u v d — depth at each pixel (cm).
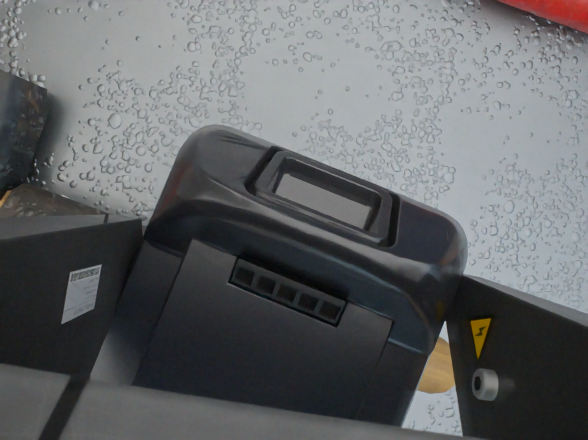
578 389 7.0
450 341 12.0
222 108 25.0
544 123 27.4
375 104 26.0
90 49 23.9
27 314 6.8
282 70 25.2
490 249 27.7
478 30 26.4
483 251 27.6
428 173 26.8
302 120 25.6
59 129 24.0
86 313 9.2
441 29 26.2
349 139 26.0
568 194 28.0
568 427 7.1
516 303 9.2
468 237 27.4
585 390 6.9
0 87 19.8
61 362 8.4
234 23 24.7
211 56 24.7
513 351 9.0
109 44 24.0
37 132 21.7
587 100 27.7
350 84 25.8
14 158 21.0
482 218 27.4
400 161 26.5
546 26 26.9
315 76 25.5
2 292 6.0
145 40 24.2
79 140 24.2
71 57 23.8
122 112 24.4
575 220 28.2
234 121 25.1
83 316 9.1
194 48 24.6
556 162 27.8
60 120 24.0
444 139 26.7
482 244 27.6
